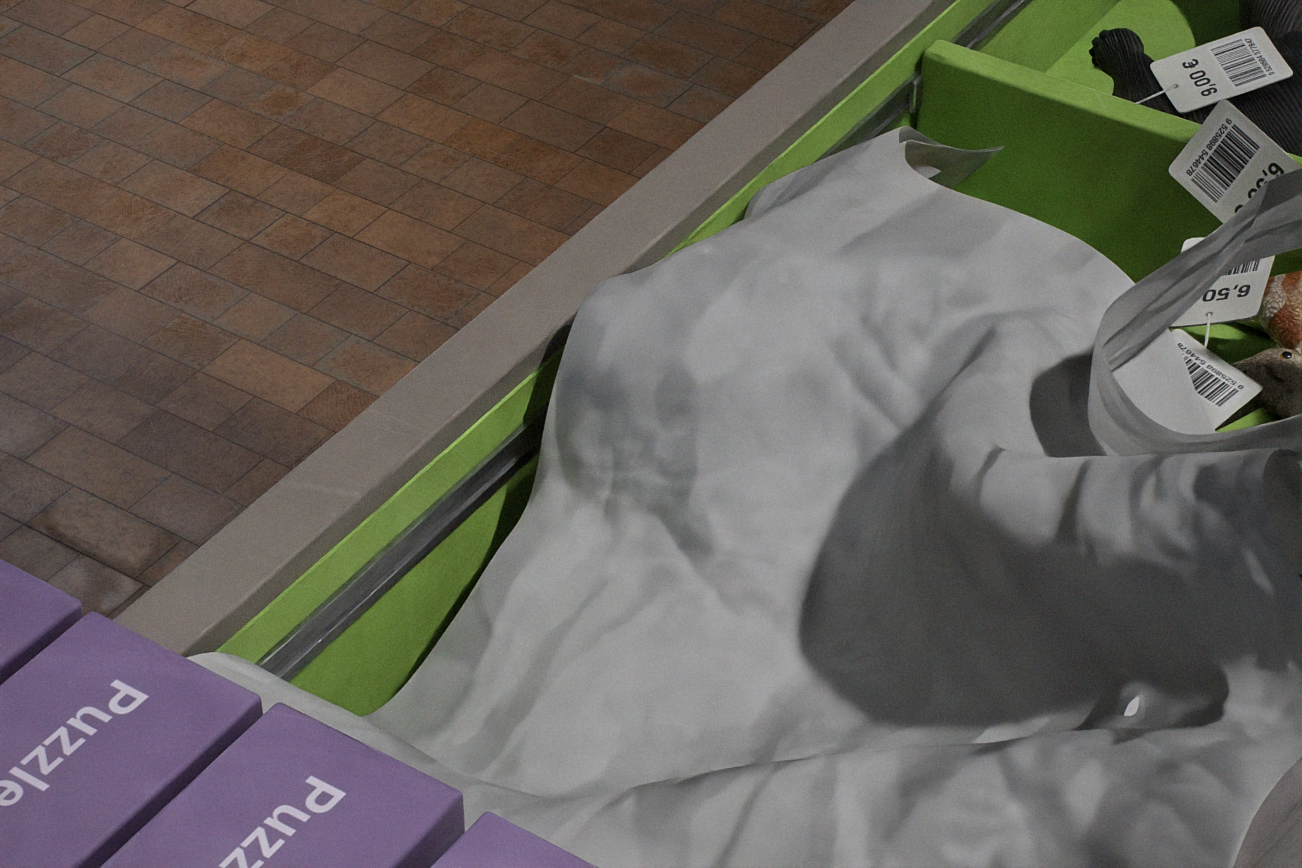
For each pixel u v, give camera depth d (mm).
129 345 2202
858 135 845
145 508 2042
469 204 2367
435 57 2563
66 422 2123
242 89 2515
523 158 2426
